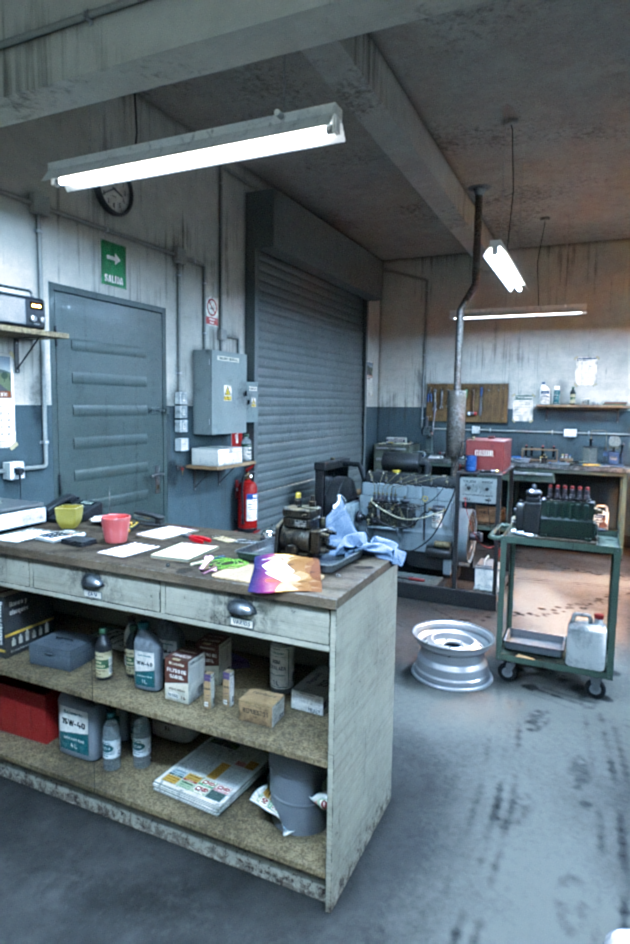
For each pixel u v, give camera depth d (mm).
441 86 3319
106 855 1993
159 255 3700
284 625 1759
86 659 2373
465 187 4851
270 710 1915
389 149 3619
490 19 2738
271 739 1855
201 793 2071
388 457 5252
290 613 1747
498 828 2147
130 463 3574
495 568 4393
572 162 4325
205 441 4245
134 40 1744
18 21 1923
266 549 2200
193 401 4090
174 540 2328
